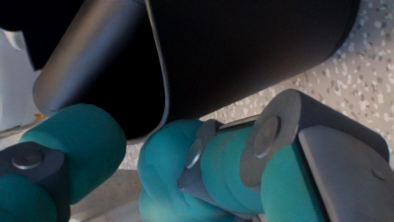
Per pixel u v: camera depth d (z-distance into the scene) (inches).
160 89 11.78
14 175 5.57
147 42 12.43
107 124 6.37
